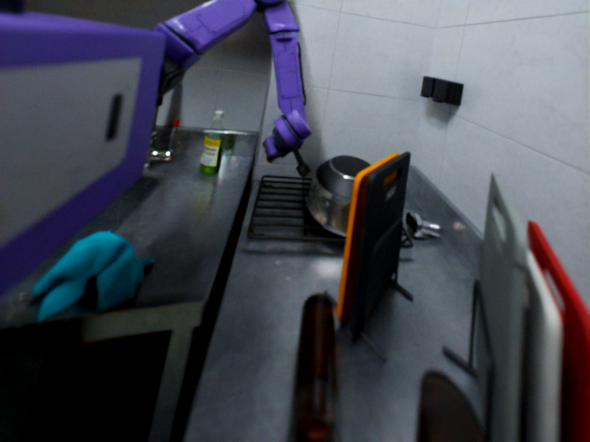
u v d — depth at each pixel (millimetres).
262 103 1097
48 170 257
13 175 228
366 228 469
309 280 576
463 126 785
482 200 695
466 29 833
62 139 263
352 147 974
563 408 340
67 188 283
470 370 482
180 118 1050
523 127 610
